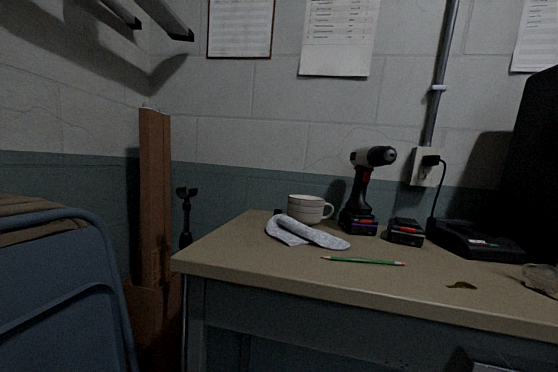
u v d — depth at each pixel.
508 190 0.581
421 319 0.352
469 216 0.716
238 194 0.855
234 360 0.969
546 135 0.502
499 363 0.316
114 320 0.509
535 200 0.510
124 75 0.748
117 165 0.763
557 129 0.481
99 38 0.654
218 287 0.414
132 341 0.561
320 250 0.480
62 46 0.566
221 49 0.783
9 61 0.476
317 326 0.387
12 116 0.491
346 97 0.734
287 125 0.783
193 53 0.809
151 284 0.778
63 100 0.583
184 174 0.886
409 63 0.686
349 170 0.765
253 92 0.788
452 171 0.706
